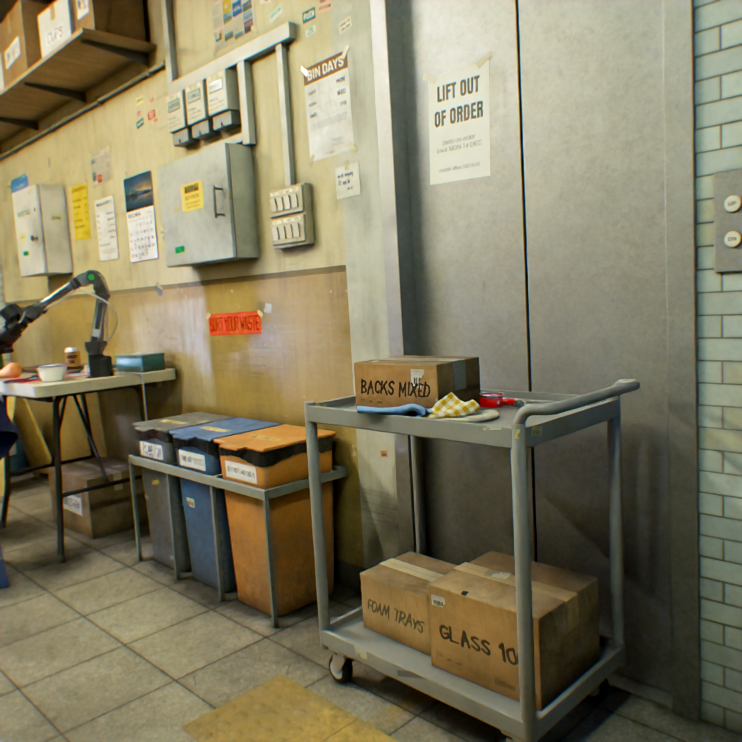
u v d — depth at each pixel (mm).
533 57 1729
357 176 2133
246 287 2618
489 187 1864
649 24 1523
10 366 3013
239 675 1860
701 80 1410
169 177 2702
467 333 1972
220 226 2491
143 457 2680
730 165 1390
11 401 3963
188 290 2917
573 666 1500
